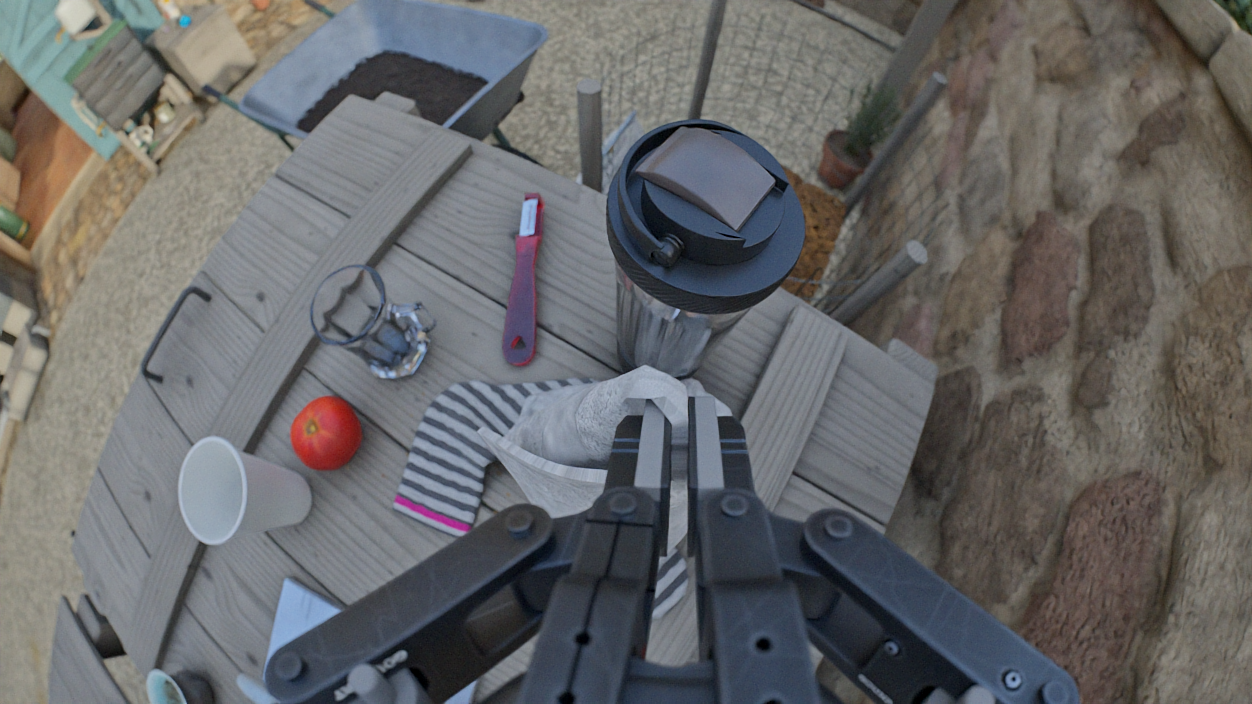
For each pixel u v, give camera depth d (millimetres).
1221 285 127
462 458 365
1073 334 325
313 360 397
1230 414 107
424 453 370
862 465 380
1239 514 80
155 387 382
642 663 56
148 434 366
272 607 327
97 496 337
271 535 352
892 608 56
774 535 79
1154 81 197
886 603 57
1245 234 102
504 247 433
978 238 635
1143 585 140
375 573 344
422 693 59
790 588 58
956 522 382
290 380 383
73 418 1229
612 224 198
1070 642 173
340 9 1988
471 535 78
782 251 196
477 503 362
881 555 65
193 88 1685
